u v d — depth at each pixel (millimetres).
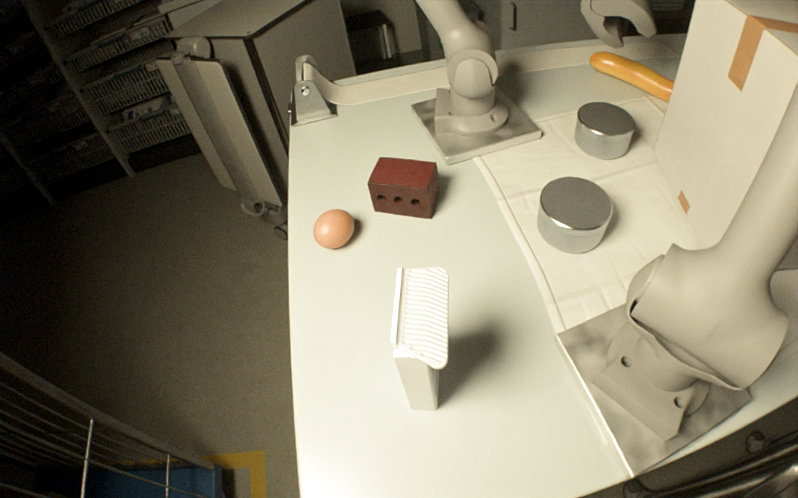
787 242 192
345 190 572
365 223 527
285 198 1597
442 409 367
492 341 403
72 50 1684
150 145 2125
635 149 545
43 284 1781
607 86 655
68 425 1270
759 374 210
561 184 458
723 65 339
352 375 402
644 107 605
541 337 396
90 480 960
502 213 505
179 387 1338
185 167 2181
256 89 1178
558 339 376
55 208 2200
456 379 384
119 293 1661
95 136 1986
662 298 254
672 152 476
